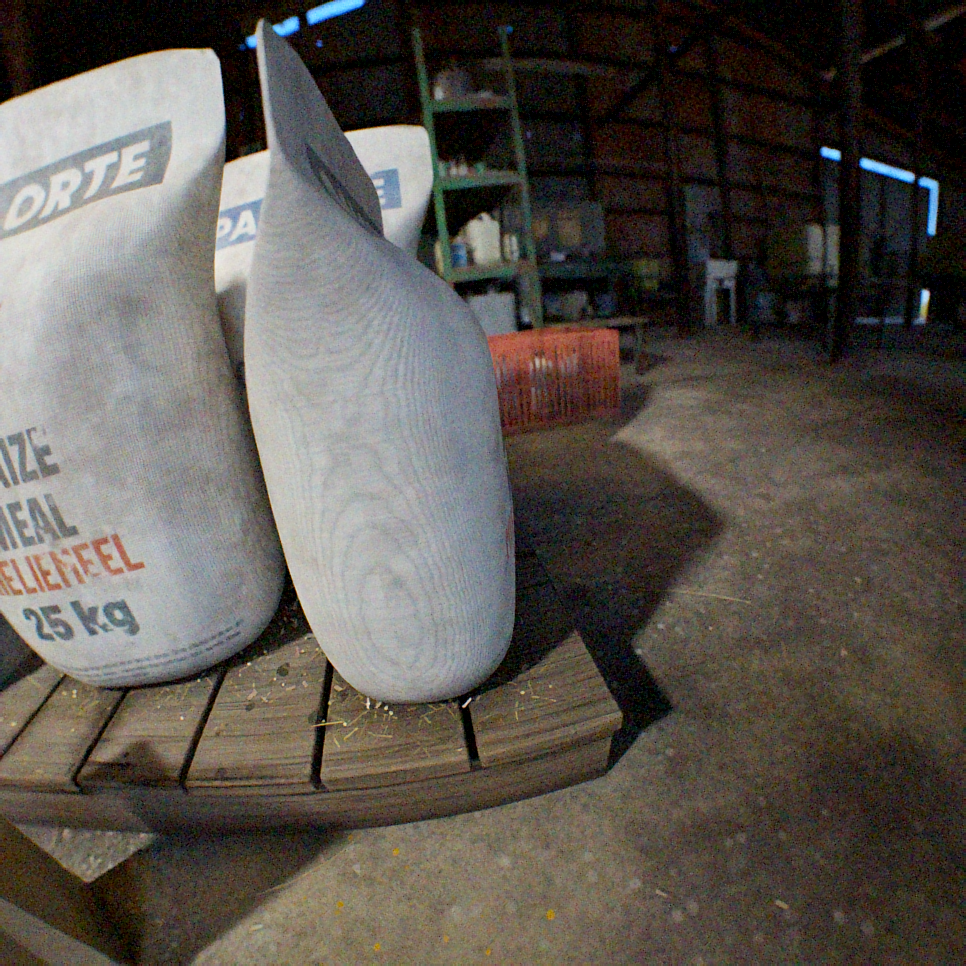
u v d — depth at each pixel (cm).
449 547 24.4
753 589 52.2
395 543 23.3
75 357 22.2
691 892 21.8
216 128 26.8
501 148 424.9
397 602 24.6
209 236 31.5
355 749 27.6
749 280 286.3
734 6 182.6
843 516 62.8
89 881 22.9
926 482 66.1
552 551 71.0
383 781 26.2
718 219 466.7
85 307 22.0
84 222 21.9
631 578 60.6
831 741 29.0
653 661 45.1
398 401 21.0
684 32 383.0
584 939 20.5
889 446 86.3
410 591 24.4
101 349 23.4
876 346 266.3
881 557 50.1
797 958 15.7
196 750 27.0
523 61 303.5
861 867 18.9
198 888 24.2
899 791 22.4
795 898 18.9
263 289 17.0
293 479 22.4
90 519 25.2
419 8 342.1
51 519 24.0
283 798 27.2
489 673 31.0
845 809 23.1
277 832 29.4
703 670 42.0
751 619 47.1
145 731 28.2
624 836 27.3
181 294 28.6
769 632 44.2
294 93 14.2
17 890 13.6
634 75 404.4
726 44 393.2
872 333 369.2
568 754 30.1
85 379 23.0
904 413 108.4
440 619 25.6
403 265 19.4
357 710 31.2
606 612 54.8
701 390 163.8
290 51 13.4
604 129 430.1
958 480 63.6
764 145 450.5
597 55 377.7
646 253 483.5
